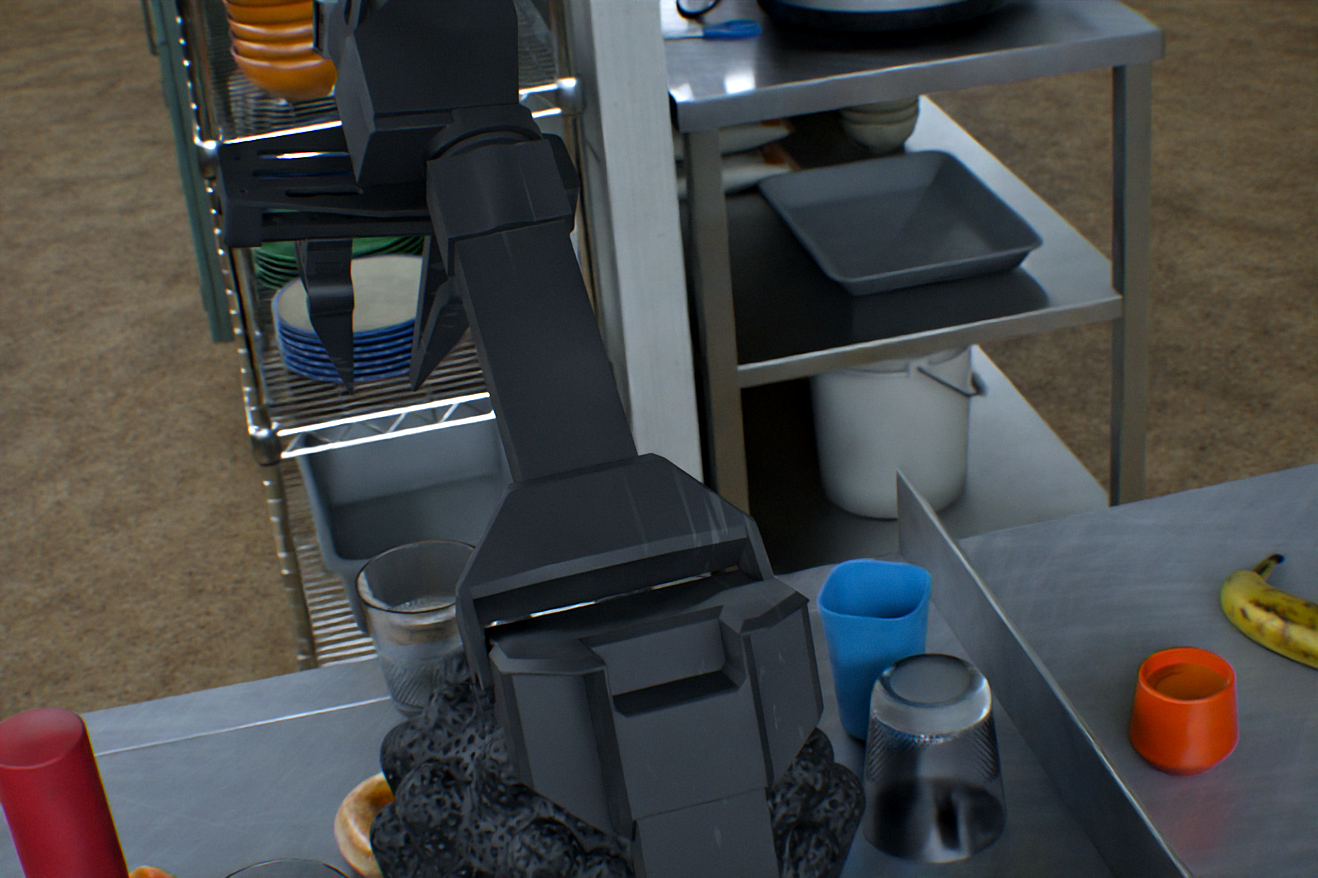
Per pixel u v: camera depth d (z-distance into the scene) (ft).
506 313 2.384
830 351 8.645
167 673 10.050
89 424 12.520
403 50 2.483
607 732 2.016
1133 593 4.652
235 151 2.841
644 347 8.362
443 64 2.489
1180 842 3.889
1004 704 4.303
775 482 10.109
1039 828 3.971
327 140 2.895
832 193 10.021
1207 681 4.066
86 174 16.505
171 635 10.351
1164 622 4.539
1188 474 10.850
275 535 8.457
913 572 4.231
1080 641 4.508
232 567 10.886
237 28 7.790
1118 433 9.180
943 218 9.724
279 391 11.493
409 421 10.227
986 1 8.401
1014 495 9.799
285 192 2.788
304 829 4.170
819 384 9.561
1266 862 3.809
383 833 3.536
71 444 12.306
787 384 11.000
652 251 8.185
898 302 8.986
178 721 4.533
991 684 4.368
